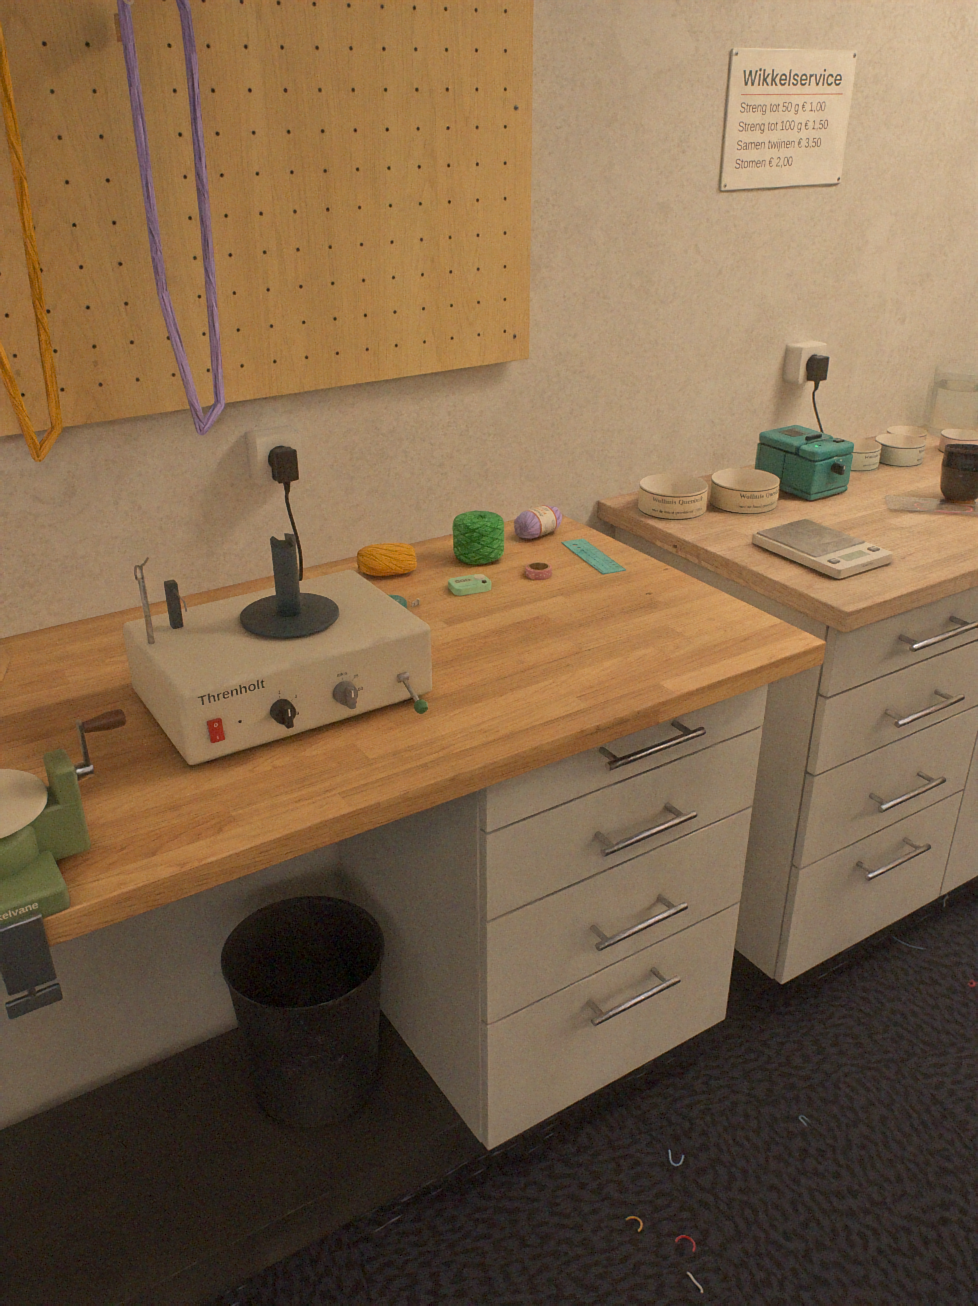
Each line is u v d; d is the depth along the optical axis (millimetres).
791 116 1949
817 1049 1970
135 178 1386
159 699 1267
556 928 1559
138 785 1212
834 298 2194
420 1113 1744
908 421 2474
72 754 1270
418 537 1869
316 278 1565
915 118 2124
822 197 2072
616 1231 1657
